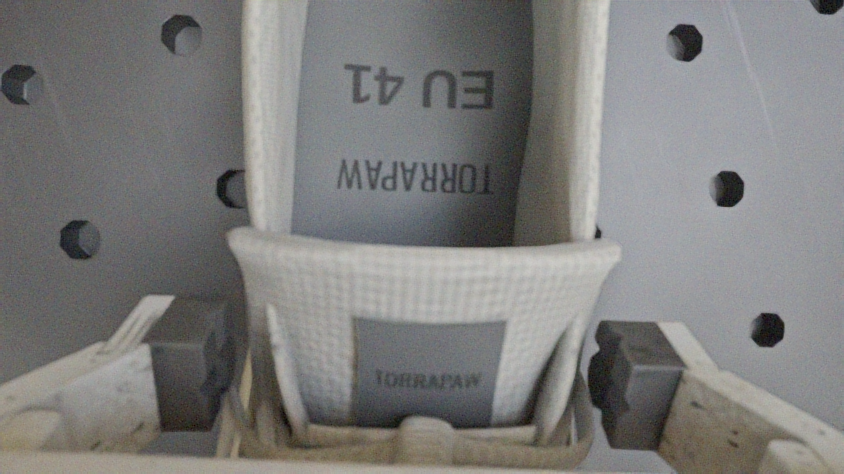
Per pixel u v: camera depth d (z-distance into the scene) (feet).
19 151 0.594
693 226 0.641
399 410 0.307
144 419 0.312
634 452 0.652
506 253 0.259
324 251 0.258
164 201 0.606
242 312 0.617
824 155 0.646
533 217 0.461
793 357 0.657
